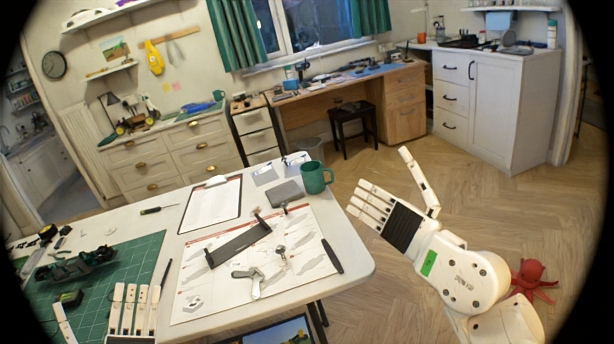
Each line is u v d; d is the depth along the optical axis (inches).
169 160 90.57
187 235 34.67
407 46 91.83
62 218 112.99
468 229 60.47
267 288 24.70
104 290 28.29
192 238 33.89
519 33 69.85
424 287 50.94
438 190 75.13
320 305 33.53
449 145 94.68
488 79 69.21
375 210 20.18
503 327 11.46
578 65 56.24
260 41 92.48
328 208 33.18
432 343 41.45
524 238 53.80
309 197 36.10
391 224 18.62
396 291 51.77
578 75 57.40
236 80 101.23
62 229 41.49
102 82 90.23
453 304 12.99
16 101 132.70
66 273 30.02
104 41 85.12
